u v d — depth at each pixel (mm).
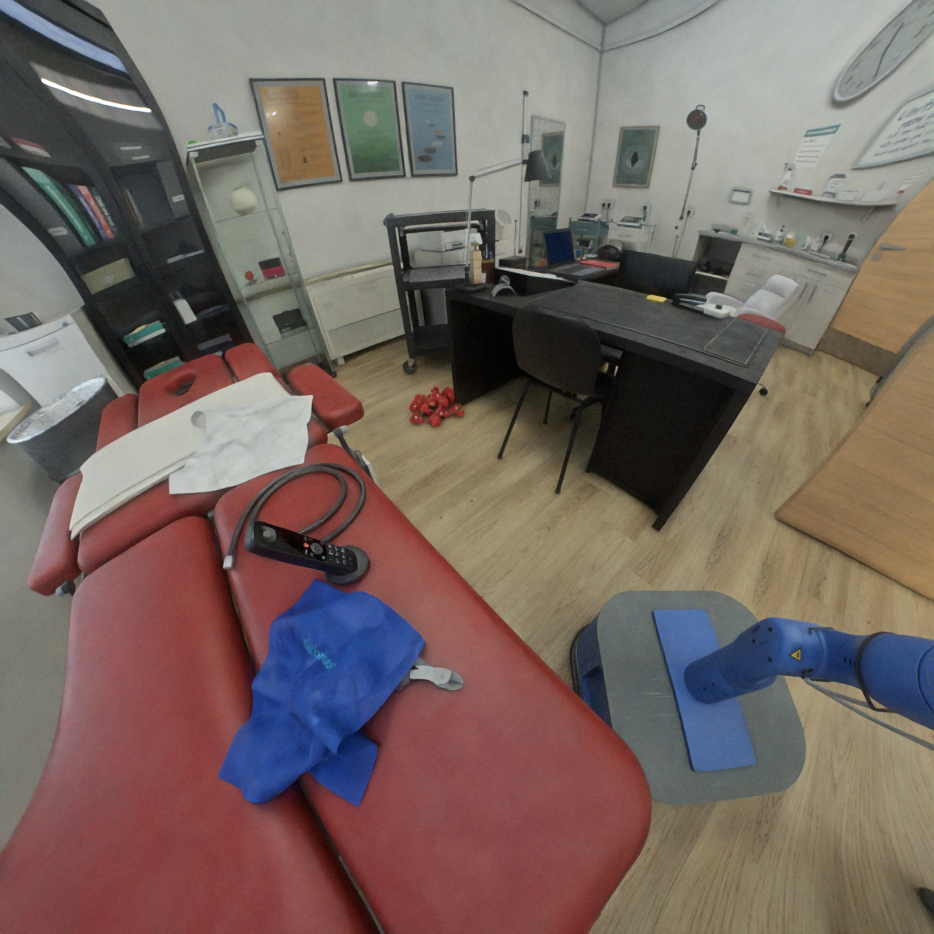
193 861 234
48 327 1020
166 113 1138
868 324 2156
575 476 1506
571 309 1168
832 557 1080
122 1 976
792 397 1966
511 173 2844
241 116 1359
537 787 297
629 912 498
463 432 1806
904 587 934
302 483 659
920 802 565
